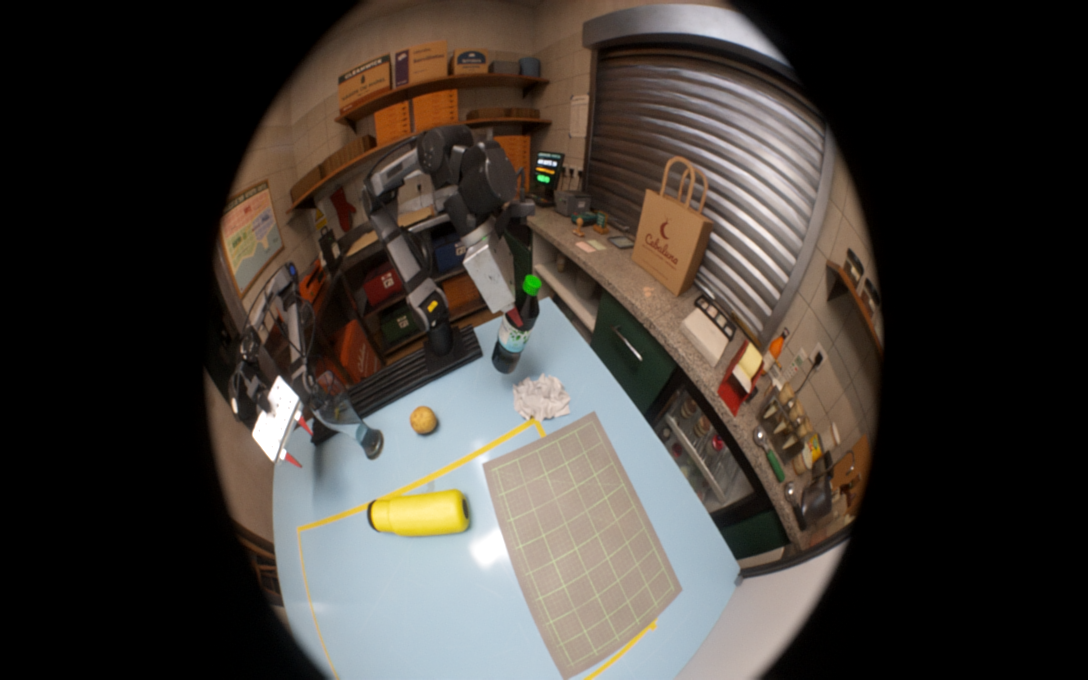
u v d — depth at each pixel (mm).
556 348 618
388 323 1436
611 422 483
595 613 233
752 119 216
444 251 1425
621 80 618
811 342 304
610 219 1077
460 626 202
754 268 498
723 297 672
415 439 425
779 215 309
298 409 189
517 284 1587
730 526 406
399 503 277
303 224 671
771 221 351
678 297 685
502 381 542
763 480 280
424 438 430
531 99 1306
